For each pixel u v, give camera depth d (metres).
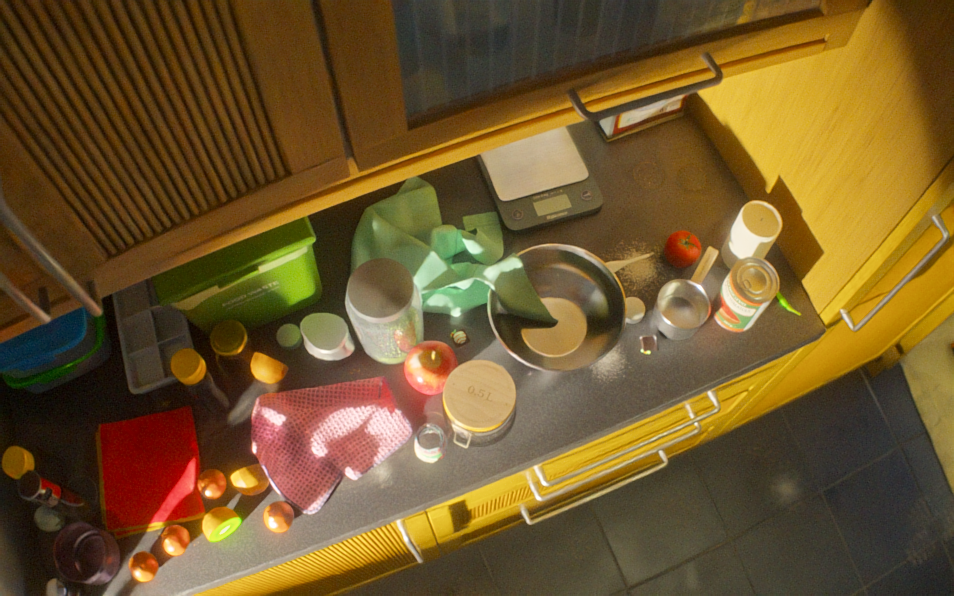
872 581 1.889
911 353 2.125
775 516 1.974
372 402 1.143
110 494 1.108
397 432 1.143
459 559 1.961
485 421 1.044
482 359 1.185
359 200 1.293
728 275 1.132
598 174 1.302
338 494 1.115
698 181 1.295
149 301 1.209
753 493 1.998
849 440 2.041
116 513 1.098
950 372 2.096
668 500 2.001
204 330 1.143
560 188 1.273
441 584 1.938
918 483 1.983
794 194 1.144
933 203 0.839
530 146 1.299
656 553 1.951
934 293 1.469
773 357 1.180
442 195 1.292
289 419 1.114
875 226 0.973
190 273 1.011
